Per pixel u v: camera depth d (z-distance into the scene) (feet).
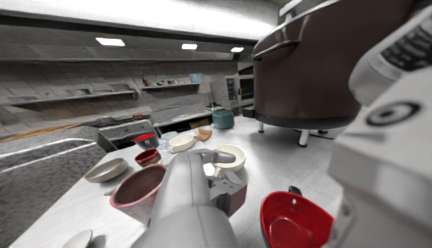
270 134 1.413
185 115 5.850
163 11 3.006
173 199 0.198
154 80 6.149
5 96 4.063
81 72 4.739
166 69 6.232
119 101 5.743
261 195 0.643
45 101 4.232
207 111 6.740
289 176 0.745
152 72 5.966
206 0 3.382
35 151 1.744
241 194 0.325
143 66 5.684
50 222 0.659
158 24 3.055
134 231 0.551
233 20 3.997
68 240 0.512
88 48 4.213
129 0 2.644
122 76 5.433
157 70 6.042
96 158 2.294
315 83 0.696
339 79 0.647
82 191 0.876
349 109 0.746
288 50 0.694
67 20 2.410
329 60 0.615
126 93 5.493
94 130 3.168
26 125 4.553
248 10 4.126
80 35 2.944
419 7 0.519
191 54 6.133
